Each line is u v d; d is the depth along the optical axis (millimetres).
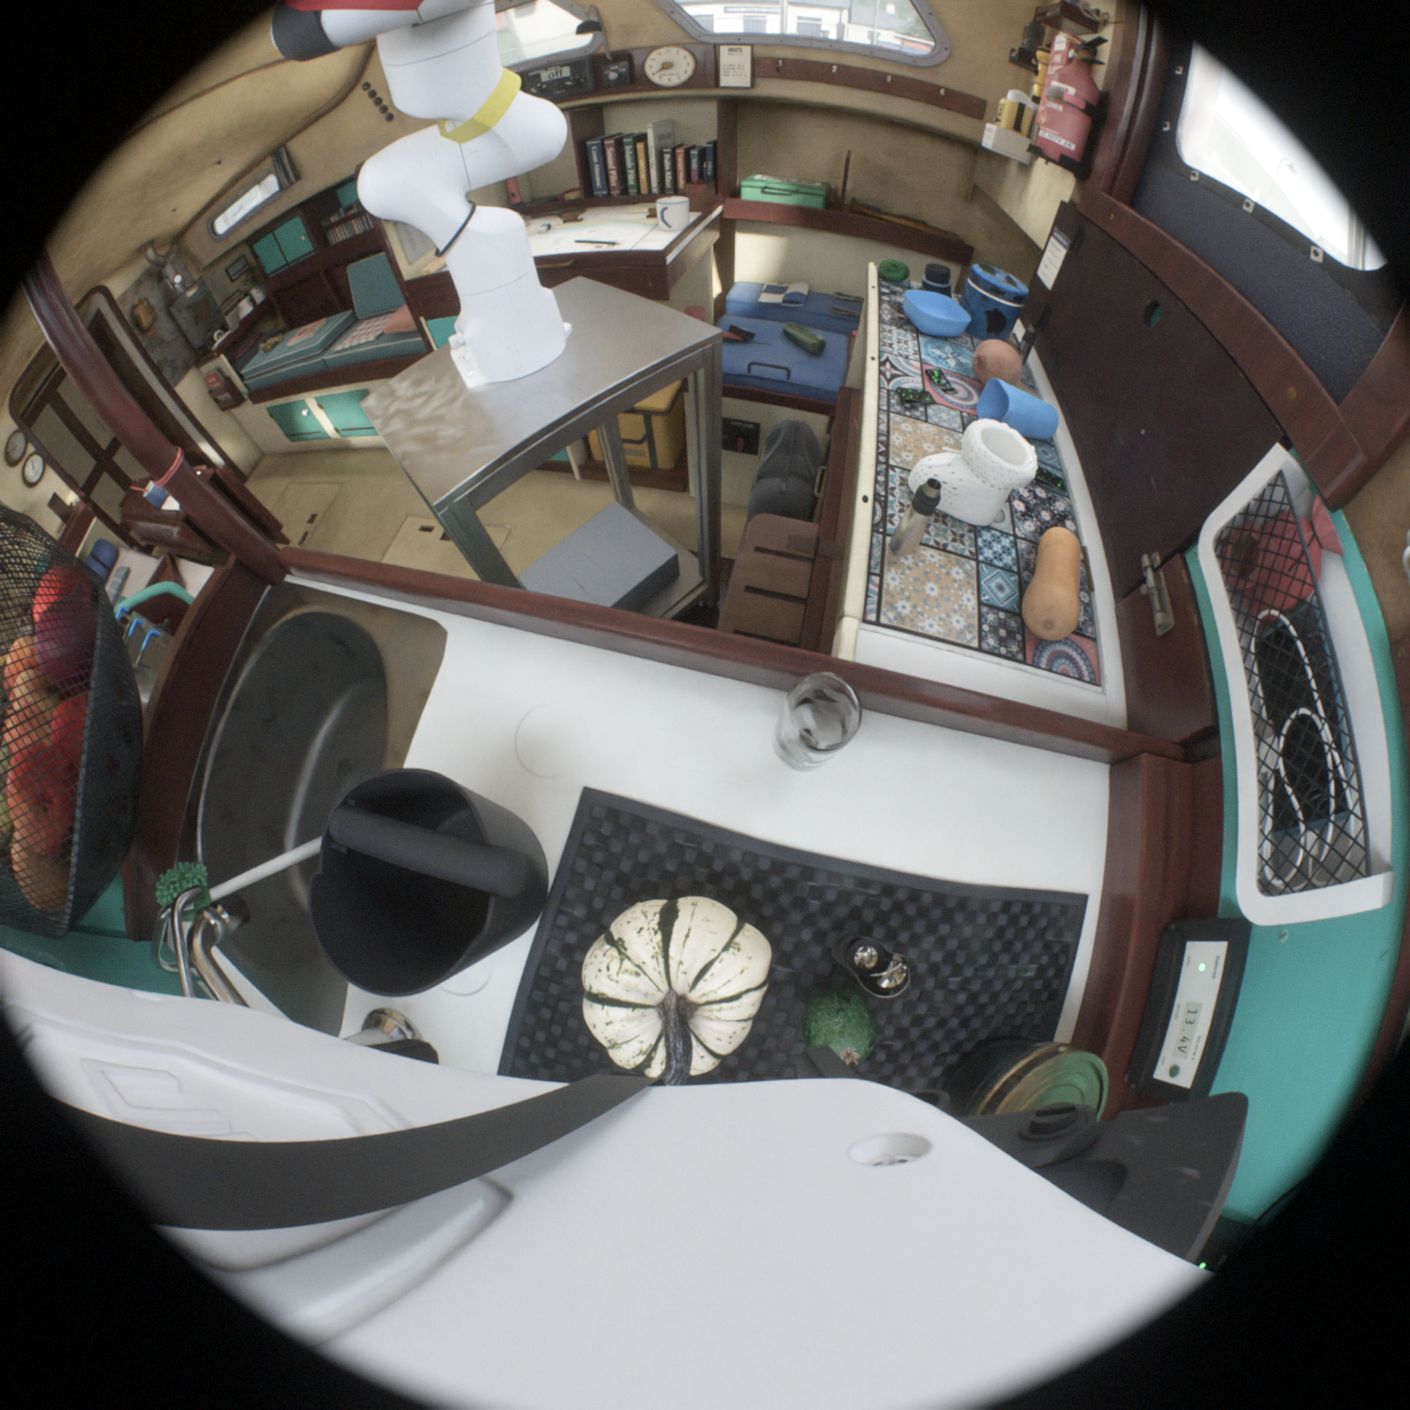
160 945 169
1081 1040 211
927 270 582
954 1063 227
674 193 975
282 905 354
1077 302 436
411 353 1243
